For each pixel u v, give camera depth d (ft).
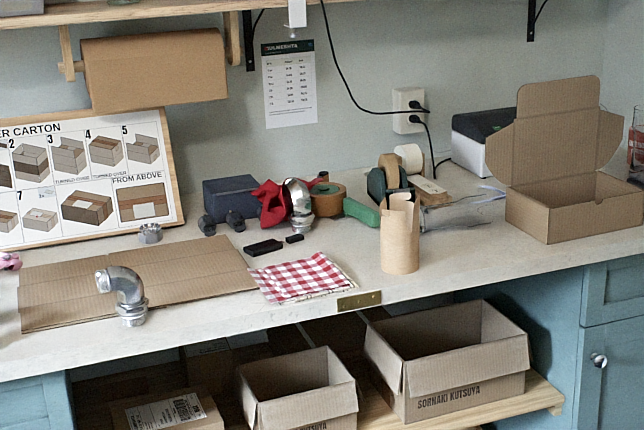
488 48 7.670
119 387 6.671
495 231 6.121
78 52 6.481
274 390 6.489
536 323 6.781
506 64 7.787
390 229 5.361
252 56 6.935
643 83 7.659
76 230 6.182
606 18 7.991
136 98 6.166
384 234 5.403
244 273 5.541
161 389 6.838
